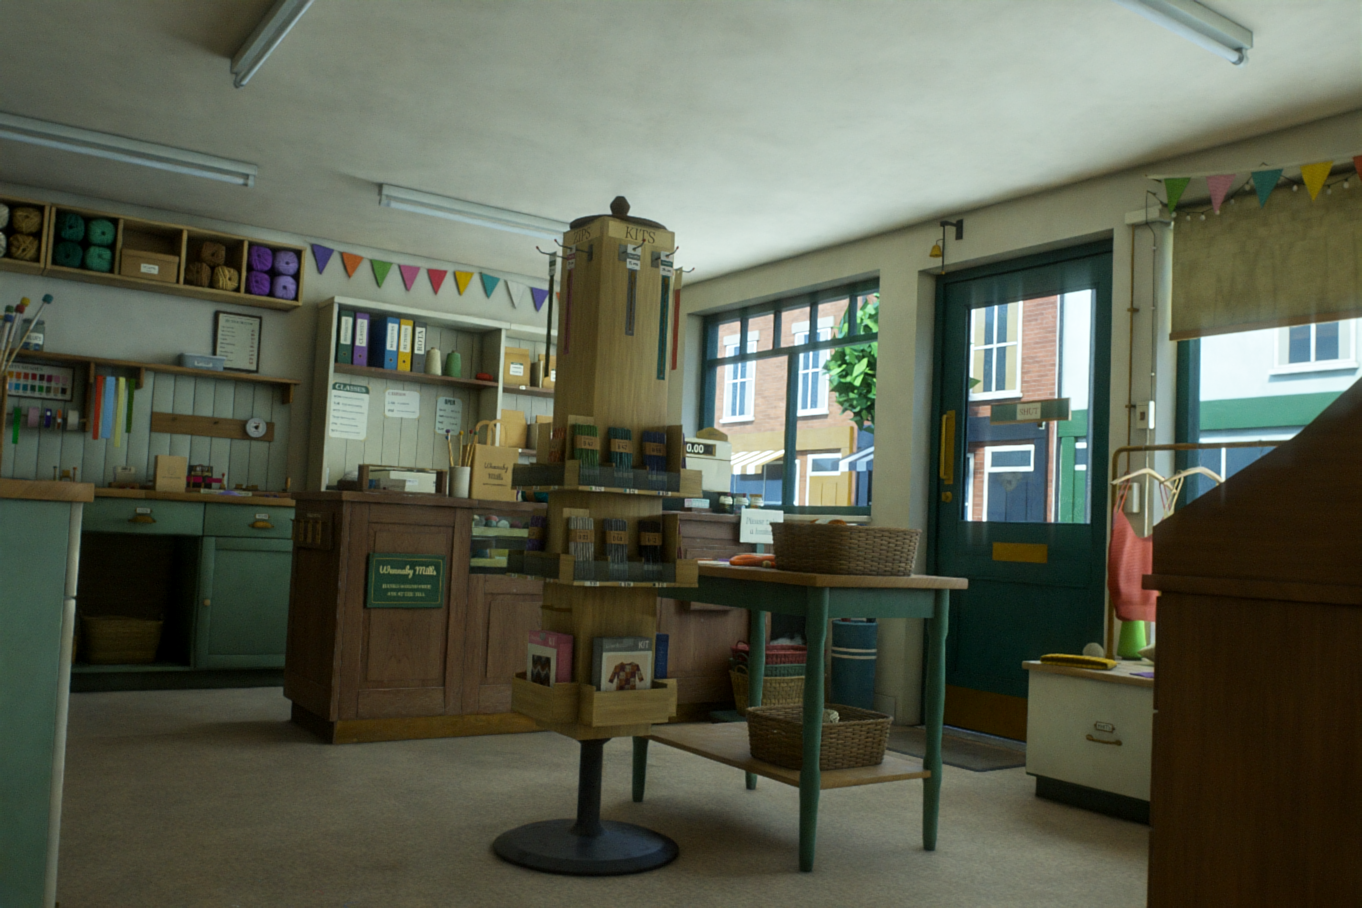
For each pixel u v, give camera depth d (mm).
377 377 6268
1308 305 3822
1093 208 4526
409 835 2979
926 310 5334
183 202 5533
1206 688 1588
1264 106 3713
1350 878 1408
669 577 2913
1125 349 4359
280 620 5385
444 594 4343
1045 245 4755
